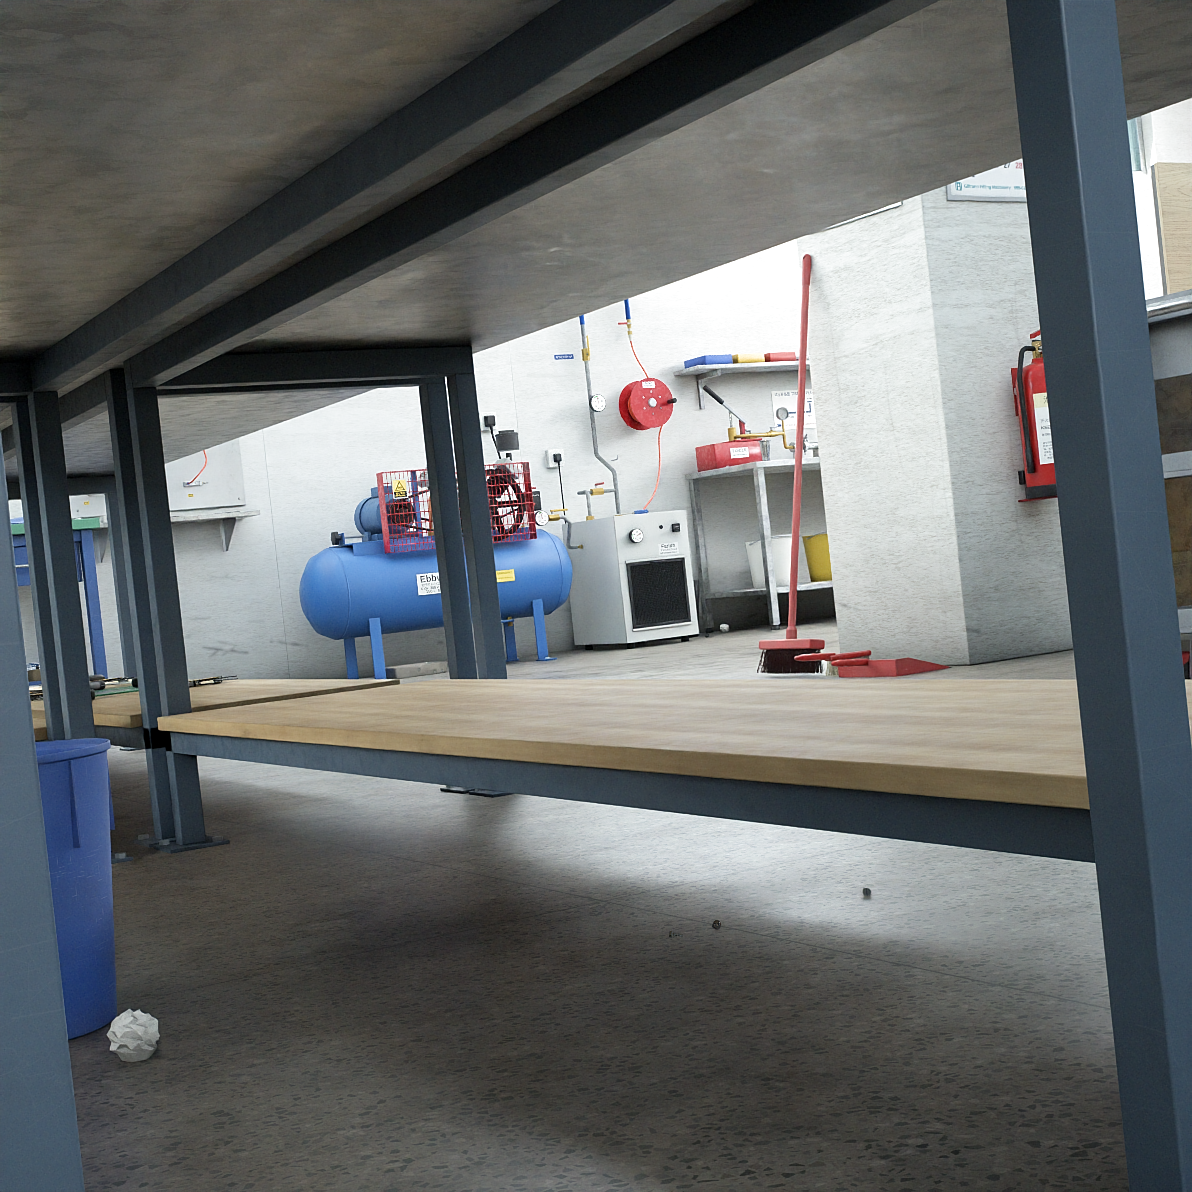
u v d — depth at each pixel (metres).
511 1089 1.382
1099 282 0.932
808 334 5.647
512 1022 1.589
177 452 4.836
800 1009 1.528
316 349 3.125
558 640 8.909
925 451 5.226
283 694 3.274
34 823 0.656
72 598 2.918
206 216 1.977
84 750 1.719
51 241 2.020
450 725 2.141
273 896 2.411
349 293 2.581
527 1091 1.372
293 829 3.095
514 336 3.231
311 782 3.856
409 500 7.982
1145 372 0.946
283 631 8.210
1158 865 0.935
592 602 8.623
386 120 1.645
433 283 2.573
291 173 1.820
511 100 1.441
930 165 2.118
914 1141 1.165
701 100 1.504
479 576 3.281
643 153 1.898
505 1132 1.276
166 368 2.813
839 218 2.401
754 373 9.560
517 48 1.422
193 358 2.714
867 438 5.448
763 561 8.797
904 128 1.912
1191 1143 0.939
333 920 2.184
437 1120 1.322
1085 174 0.930
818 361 5.617
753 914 1.950
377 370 3.199
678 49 1.516
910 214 5.181
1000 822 1.267
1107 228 0.937
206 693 3.638
